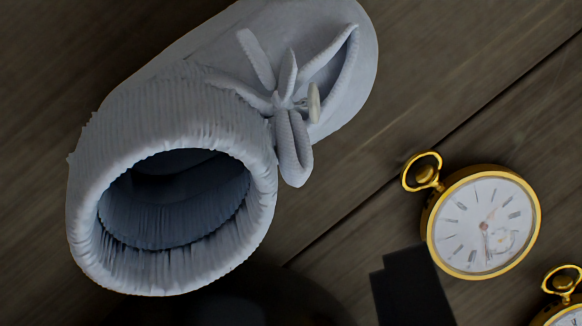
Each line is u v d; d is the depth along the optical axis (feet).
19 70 0.809
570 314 1.009
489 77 0.904
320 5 0.705
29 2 0.787
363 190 0.929
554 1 0.883
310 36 0.692
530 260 1.008
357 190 0.928
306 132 0.631
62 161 0.853
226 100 0.615
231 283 0.839
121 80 0.832
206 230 0.660
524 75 0.916
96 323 0.933
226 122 0.572
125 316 0.841
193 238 0.658
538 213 0.943
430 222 0.922
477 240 0.946
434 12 0.864
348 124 0.895
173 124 0.556
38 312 0.914
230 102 0.616
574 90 0.929
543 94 0.924
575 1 0.888
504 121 0.928
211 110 0.583
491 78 0.905
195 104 0.589
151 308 0.827
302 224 0.932
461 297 1.010
